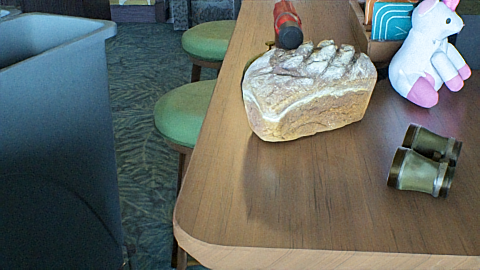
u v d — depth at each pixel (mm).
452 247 493
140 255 1886
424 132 609
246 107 683
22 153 1082
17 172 1082
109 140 1355
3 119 1022
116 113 2949
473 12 881
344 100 682
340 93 672
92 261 1387
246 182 593
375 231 514
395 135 694
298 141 680
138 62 3696
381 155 647
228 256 497
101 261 1427
